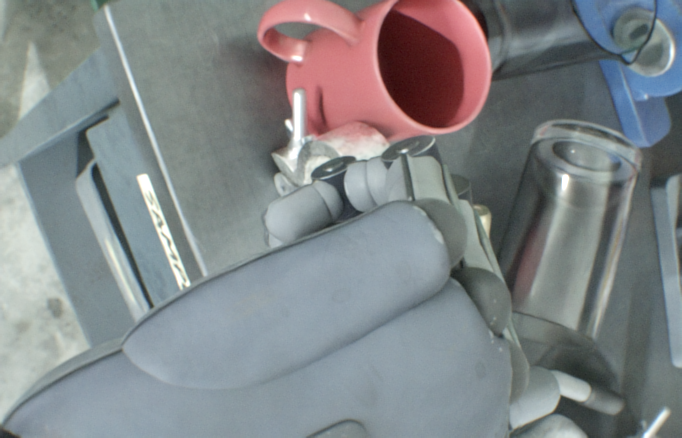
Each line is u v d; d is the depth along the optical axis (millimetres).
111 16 411
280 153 450
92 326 1063
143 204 510
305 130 442
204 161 443
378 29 392
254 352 129
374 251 140
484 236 187
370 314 139
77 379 124
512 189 578
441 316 148
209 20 444
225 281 135
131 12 417
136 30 419
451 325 148
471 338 151
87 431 118
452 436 152
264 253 141
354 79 409
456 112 443
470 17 428
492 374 155
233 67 453
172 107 431
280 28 470
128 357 127
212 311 130
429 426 147
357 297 137
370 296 138
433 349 145
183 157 435
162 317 130
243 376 129
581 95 624
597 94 635
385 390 140
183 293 135
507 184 575
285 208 185
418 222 144
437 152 183
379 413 139
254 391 130
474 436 157
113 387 122
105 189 1071
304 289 134
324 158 435
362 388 138
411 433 145
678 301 675
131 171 504
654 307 680
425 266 143
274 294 133
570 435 563
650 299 676
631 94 631
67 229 1044
